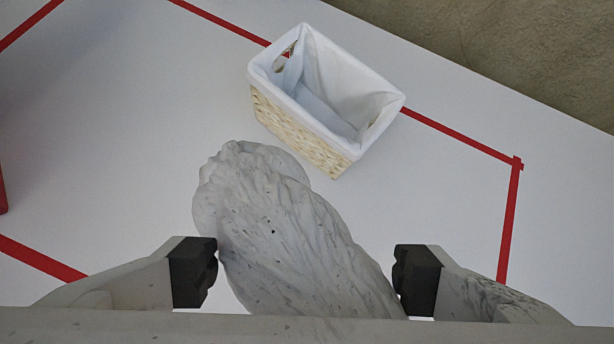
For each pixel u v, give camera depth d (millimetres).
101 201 448
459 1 756
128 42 563
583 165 637
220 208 108
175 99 534
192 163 494
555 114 682
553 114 681
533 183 597
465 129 620
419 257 83
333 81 501
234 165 121
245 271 88
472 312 71
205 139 515
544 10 693
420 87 644
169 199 466
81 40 548
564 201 592
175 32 591
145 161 482
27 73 506
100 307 57
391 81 637
